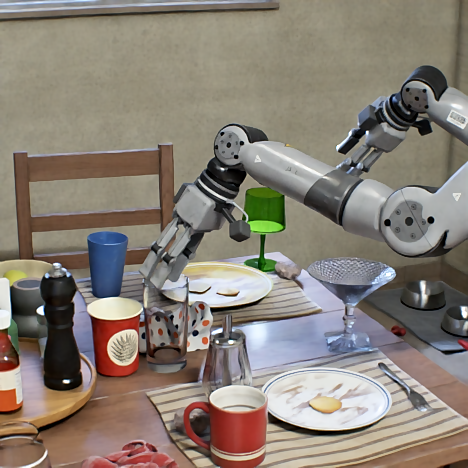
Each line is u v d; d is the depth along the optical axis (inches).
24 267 74.41
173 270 61.36
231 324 57.16
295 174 54.40
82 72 128.79
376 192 51.78
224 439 51.07
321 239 151.90
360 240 154.97
